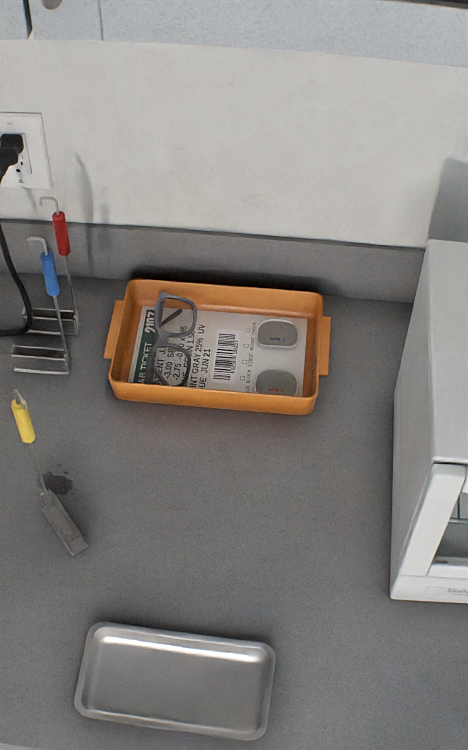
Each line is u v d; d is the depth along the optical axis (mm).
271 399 1211
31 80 1111
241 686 1036
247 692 1032
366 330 1321
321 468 1198
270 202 1238
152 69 1087
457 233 1248
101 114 1146
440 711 1018
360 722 1012
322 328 1266
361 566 1122
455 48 655
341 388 1266
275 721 1014
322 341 1254
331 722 1013
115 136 1173
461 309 976
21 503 1165
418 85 1069
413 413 1041
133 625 1077
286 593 1103
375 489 1181
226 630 1076
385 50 664
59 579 1108
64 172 1227
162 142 1175
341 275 1318
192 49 1060
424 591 1065
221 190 1230
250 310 1330
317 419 1239
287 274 1327
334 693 1032
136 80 1102
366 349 1303
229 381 1265
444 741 998
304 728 1009
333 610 1090
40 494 1133
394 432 1204
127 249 1317
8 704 1017
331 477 1191
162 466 1198
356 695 1031
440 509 916
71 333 1309
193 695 1029
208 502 1170
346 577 1114
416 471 977
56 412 1241
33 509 1160
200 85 1100
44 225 1293
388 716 1016
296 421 1237
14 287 1359
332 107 1108
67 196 1261
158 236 1292
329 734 1005
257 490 1180
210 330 1312
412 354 1092
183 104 1125
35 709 1015
